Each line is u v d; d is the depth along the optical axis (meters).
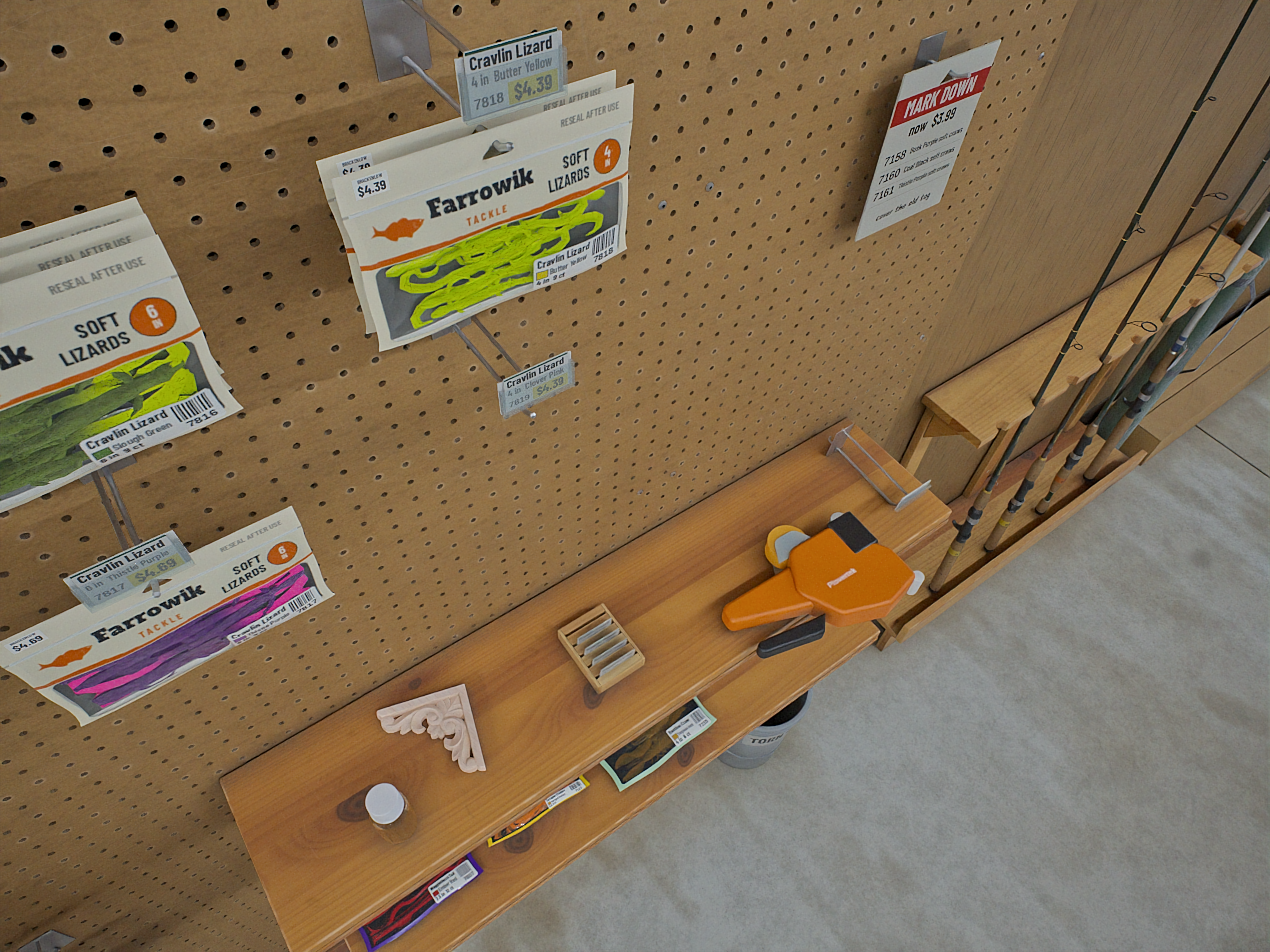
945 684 1.921
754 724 1.332
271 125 0.466
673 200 0.704
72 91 0.401
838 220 0.876
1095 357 1.528
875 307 1.064
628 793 1.251
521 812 0.901
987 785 1.783
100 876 0.889
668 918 1.600
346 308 0.580
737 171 0.728
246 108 0.453
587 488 0.941
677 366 0.881
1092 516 2.235
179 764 0.832
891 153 0.798
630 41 0.571
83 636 0.492
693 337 0.862
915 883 1.658
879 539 1.116
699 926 1.594
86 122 0.413
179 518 0.618
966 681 1.927
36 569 0.574
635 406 0.889
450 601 0.930
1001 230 1.193
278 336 0.563
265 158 0.477
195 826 0.931
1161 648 2.003
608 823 1.223
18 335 0.355
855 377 1.174
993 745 1.838
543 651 0.995
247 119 0.457
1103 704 1.908
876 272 1.005
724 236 0.779
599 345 0.778
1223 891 1.675
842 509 1.143
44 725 0.681
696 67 0.621
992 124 0.930
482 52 0.366
